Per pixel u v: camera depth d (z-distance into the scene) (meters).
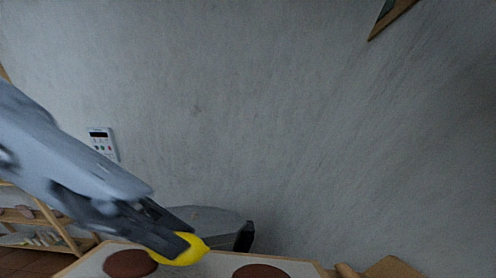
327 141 0.727
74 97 0.924
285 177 1.074
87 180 0.108
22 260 1.697
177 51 0.745
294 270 0.329
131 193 0.128
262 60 0.728
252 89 0.799
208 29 0.688
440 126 0.324
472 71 0.293
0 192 1.532
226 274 0.313
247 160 1.032
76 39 0.762
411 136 0.375
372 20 0.588
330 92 0.769
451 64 0.326
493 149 0.251
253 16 0.650
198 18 0.672
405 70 0.422
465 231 0.263
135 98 0.888
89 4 0.685
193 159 1.074
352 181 0.529
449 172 0.297
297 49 0.693
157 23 0.696
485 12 0.291
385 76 0.482
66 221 1.422
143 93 0.868
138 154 1.101
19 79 0.900
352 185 0.526
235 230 0.773
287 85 0.773
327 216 0.621
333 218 0.585
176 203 1.342
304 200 0.832
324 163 0.715
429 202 0.317
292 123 0.871
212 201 1.281
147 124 0.968
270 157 1.002
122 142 1.061
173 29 0.701
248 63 0.741
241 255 0.374
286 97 0.803
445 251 0.281
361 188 0.488
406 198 0.359
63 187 0.112
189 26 0.690
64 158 0.104
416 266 0.318
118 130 1.013
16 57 0.837
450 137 0.305
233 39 0.698
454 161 0.293
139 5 0.669
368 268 0.415
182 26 0.692
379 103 0.484
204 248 0.187
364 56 0.592
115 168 0.152
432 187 0.317
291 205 0.985
